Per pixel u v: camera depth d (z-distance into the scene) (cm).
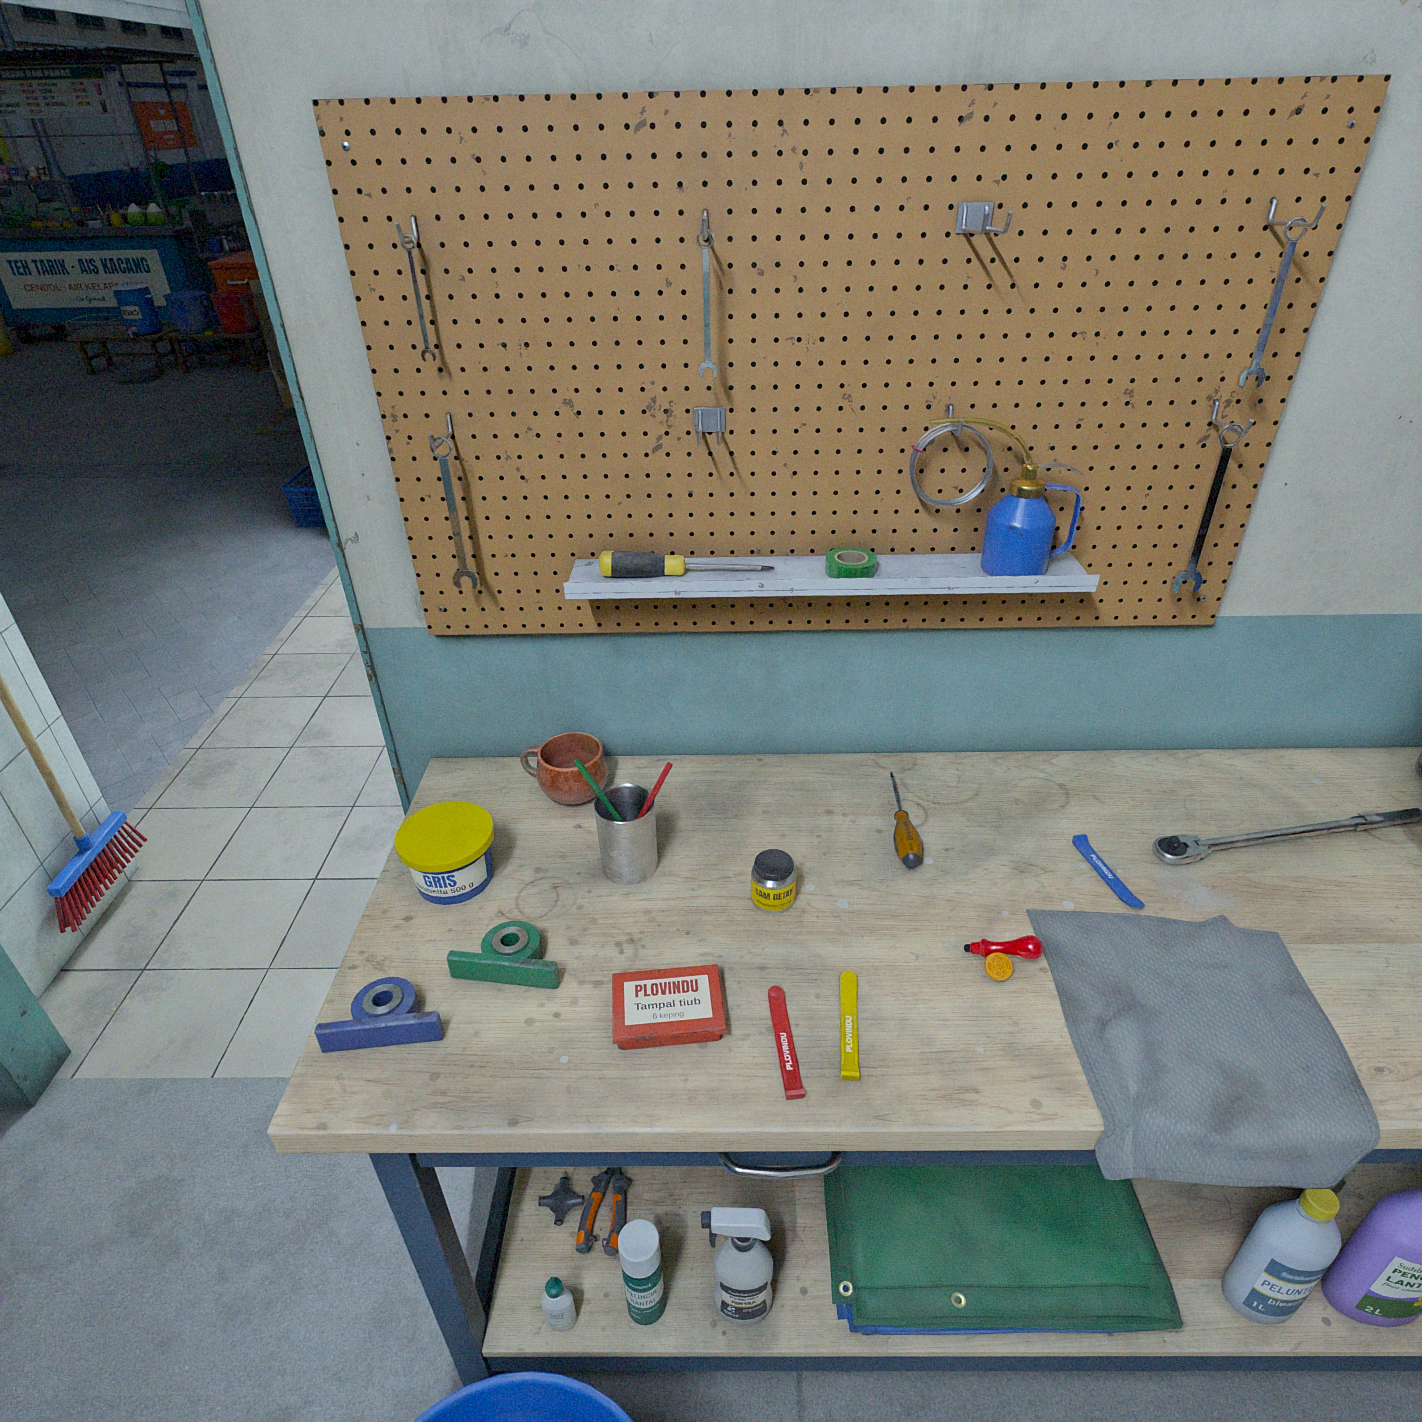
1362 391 106.2
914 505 111.7
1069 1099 87.9
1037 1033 94.2
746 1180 146.1
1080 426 106.3
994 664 127.1
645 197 93.5
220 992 210.1
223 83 90.4
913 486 106.1
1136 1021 92.3
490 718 132.7
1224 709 131.0
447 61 89.3
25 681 206.7
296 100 91.1
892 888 111.9
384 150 91.4
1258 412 105.2
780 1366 130.4
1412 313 101.4
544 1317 130.1
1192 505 111.5
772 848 118.3
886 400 104.7
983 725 132.9
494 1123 86.9
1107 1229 130.5
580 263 97.0
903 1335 127.4
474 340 101.4
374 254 96.7
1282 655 126.0
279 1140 87.3
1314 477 111.9
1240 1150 84.9
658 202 93.8
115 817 229.2
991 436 107.0
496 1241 140.5
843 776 130.6
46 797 212.6
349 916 229.2
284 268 99.6
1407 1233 116.6
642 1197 144.2
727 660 127.0
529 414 105.9
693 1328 128.6
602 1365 130.6
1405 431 108.7
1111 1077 89.2
